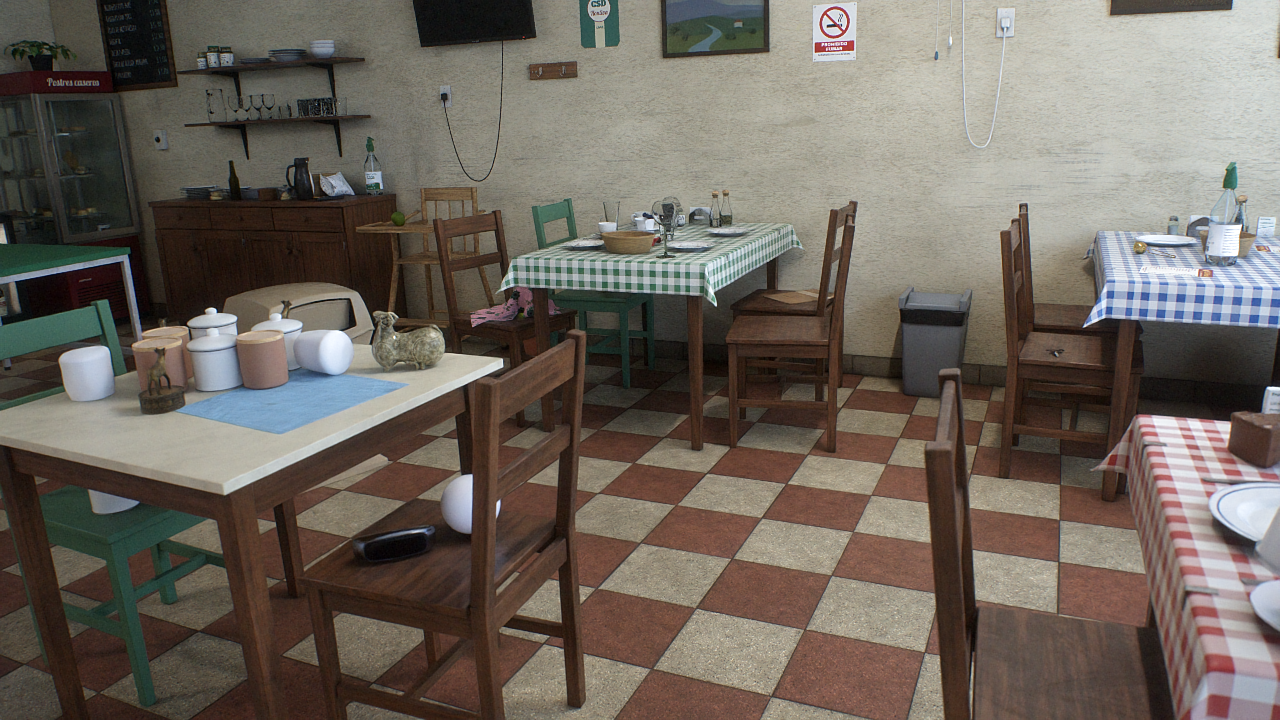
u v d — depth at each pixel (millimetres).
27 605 2562
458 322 3995
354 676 2197
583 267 3509
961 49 3939
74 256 4275
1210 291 2657
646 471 3398
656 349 4929
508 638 2340
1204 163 3669
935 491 1151
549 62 4762
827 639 2282
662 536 2875
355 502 3210
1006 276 3030
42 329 2217
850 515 2971
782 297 4147
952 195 4113
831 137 4269
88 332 2321
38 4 6149
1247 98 3548
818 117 4269
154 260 6421
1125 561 2598
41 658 2297
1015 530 2817
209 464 1525
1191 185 3710
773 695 2072
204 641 2363
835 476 3287
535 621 2042
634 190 4753
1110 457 1660
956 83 3984
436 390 1916
